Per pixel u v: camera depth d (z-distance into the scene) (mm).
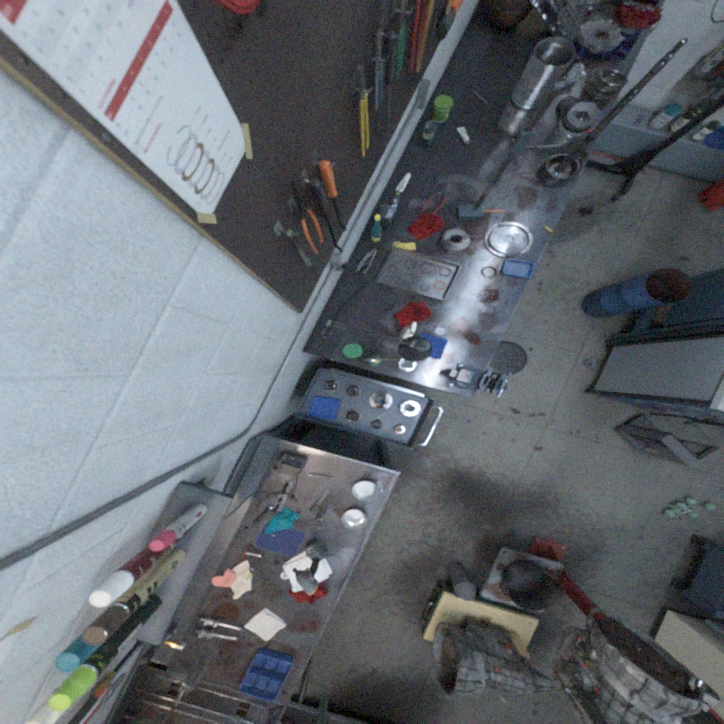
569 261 2305
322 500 1373
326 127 613
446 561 2224
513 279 1420
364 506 1372
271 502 1373
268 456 1397
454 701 2189
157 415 555
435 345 1403
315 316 1336
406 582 2219
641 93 1991
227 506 782
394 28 694
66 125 246
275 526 1354
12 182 231
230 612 1355
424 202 1433
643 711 1052
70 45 214
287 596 1358
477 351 1408
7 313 267
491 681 1649
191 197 376
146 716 1341
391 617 2210
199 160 362
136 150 289
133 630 677
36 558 440
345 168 813
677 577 2221
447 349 1408
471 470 2248
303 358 1510
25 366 302
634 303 1898
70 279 303
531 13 1467
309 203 705
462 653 1635
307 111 525
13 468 340
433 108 1401
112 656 619
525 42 1462
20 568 419
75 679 560
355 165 875
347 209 997
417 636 2205
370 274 1424
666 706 1020
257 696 1306
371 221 1433
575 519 2235
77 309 324
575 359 2278
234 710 1431
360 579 2219
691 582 2219
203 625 1353
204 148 360
